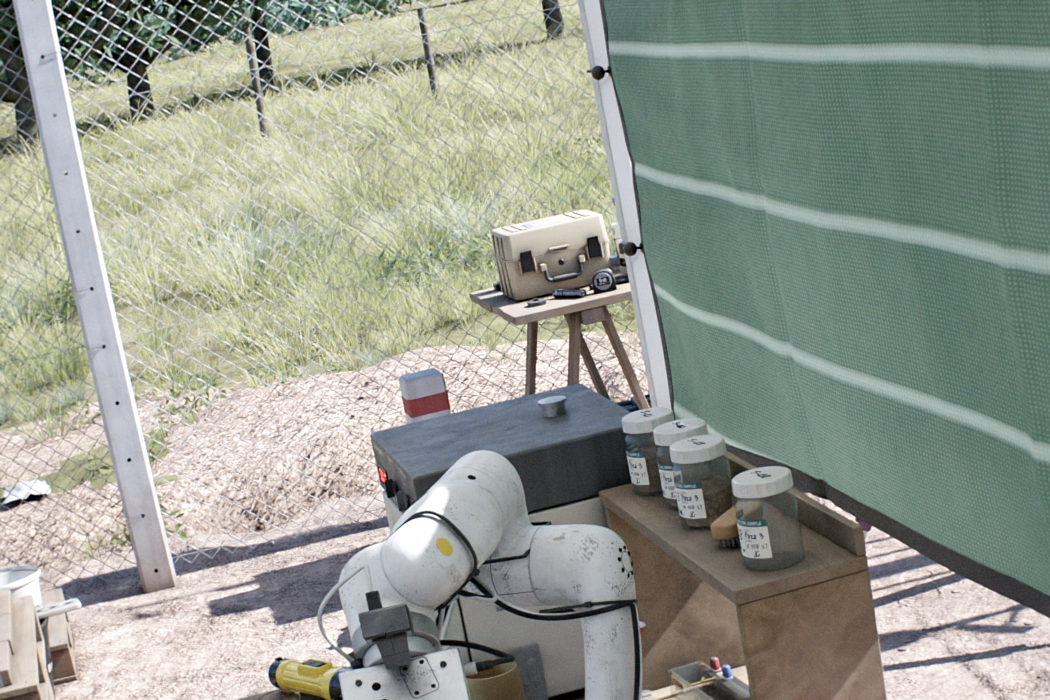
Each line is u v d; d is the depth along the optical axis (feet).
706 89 9.150
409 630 5.734
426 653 5.980
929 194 7.062
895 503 8.082
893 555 19.179
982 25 6.354
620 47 10.430
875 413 7.988
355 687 5.934
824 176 7.853
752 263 8.997
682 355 10.703
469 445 9.712
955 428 7.319
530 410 10.200
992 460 7.075
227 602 21.797
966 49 6.549
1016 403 6.746
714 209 9.433
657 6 9.597
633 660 6.652
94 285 22.071
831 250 7.962
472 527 6.168
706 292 9.819
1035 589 7.065
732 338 9.643
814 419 8.717
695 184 9.626
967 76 6.578
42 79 21.613
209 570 23.171
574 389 10.484
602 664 6.566
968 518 7.424
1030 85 6.125
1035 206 6.236
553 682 9.610
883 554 19.256
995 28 6.296
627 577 6.680
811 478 9.094
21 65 123.351
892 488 8.053
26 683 14.595
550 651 9.583
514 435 9.741
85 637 21.431
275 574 22.534
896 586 18.305
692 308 10.073
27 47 21.523
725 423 10.018
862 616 7.820
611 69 10.733
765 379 9.353
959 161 6.761
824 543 8.025
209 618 21.333
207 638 20.655
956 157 6.782
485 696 9.201
